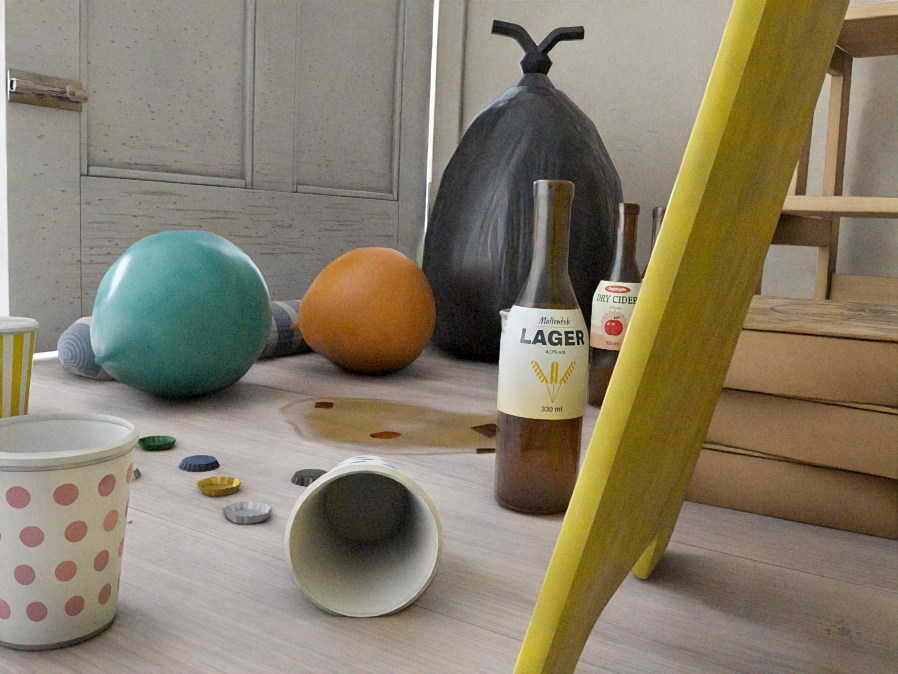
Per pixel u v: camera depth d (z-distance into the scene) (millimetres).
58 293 1060
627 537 330
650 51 1473
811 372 550
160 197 1178
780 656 389
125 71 1121
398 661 371
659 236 243
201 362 824
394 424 811
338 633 394
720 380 460
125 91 1124
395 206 1657
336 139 1503
